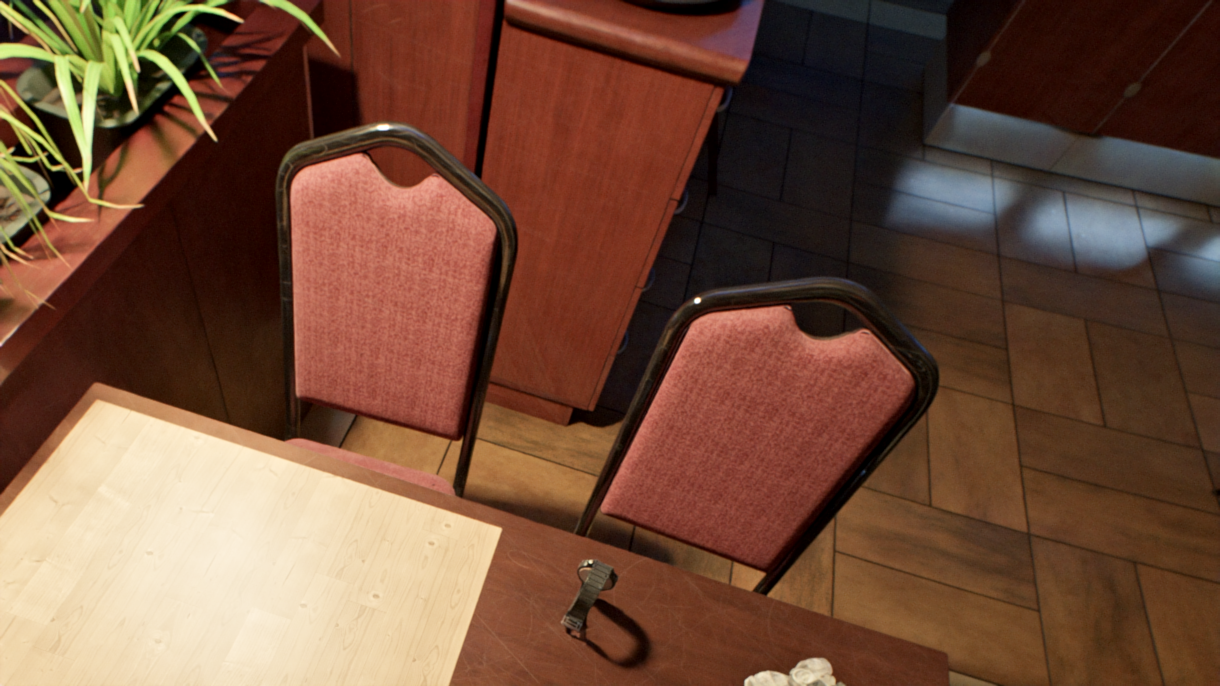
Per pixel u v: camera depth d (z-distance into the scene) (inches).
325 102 56.08
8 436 32.59
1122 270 104.87
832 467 38.43
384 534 32.09
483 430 76.41
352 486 33.21
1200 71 101.19
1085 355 94.68
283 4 39.05
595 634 30.88
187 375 46.19
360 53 52.47
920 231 105.28
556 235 59.11
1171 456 86.64
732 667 30.90
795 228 102.50
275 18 44.58
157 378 42.89
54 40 40.16
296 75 48.16
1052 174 116.14
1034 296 100.06
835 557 73.60
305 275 40.80
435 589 31.00
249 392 56.31
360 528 32.10
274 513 31.95
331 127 57.55
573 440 77.28
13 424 32.65
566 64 48.91
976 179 113.55
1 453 32.50
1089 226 109.76
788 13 134.92
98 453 32.41
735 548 44.47
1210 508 82.92
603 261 59.82
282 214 39.01
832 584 71.92
